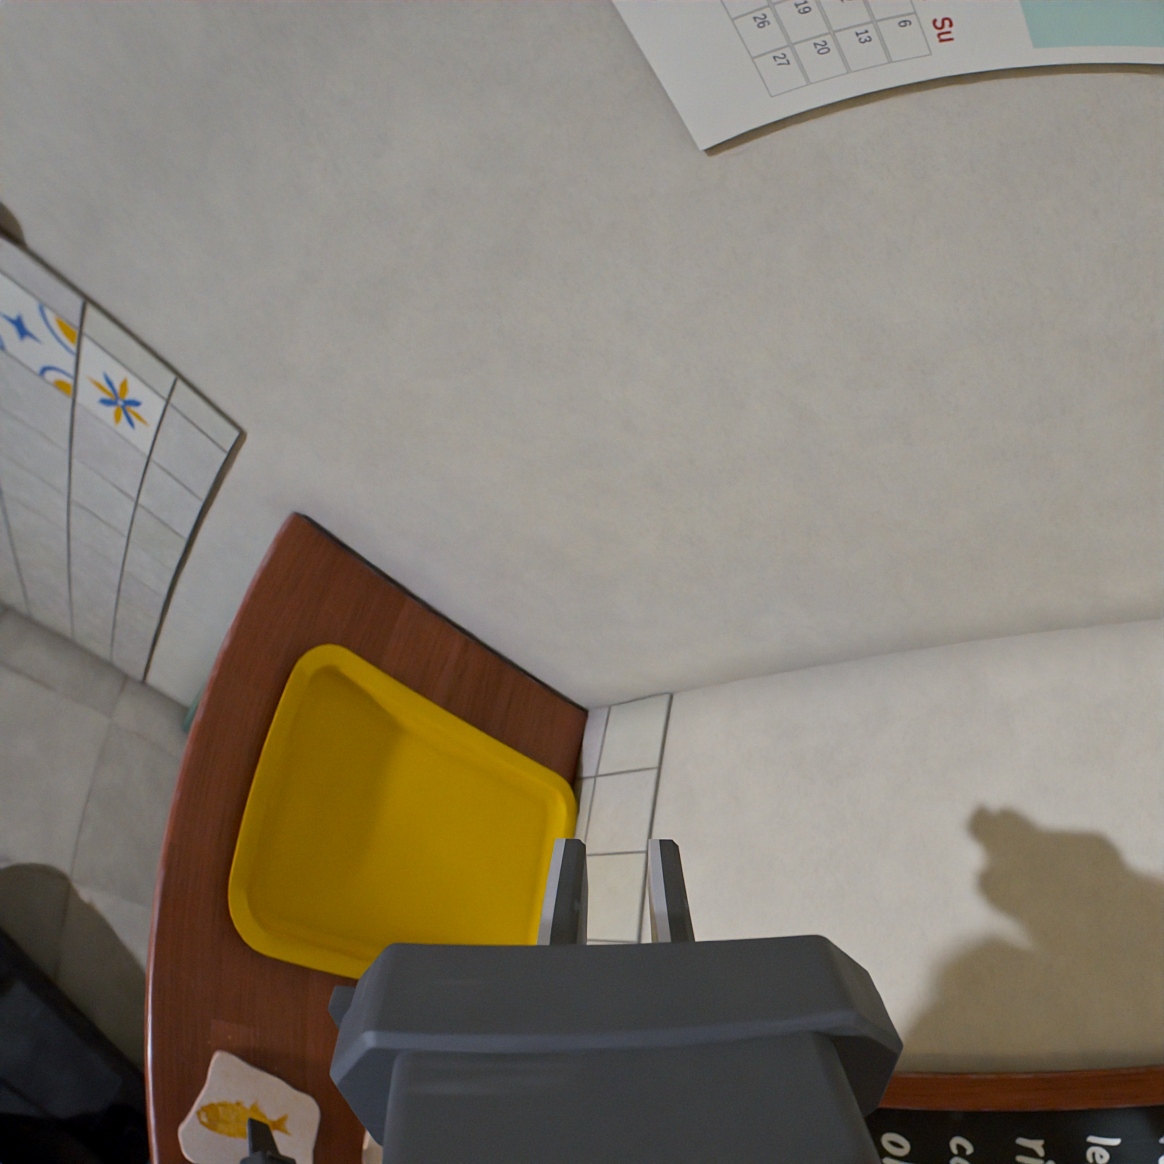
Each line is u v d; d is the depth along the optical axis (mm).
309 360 190
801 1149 82
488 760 538
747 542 451
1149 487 390
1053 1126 413
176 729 529
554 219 181
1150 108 137
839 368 305
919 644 599
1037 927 483
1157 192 185
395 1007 74
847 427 349
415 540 390
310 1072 290
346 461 287
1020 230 219
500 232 176
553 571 460
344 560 367
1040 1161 405
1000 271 243
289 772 319
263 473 254
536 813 608
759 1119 85
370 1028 68
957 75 134
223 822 252
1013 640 582
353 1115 318
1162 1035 425
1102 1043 436
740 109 144
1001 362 301
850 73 131
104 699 344
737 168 178
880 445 364
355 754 388
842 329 279
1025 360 299
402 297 187
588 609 518
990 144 172
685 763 643
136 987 366
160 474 175
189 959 200
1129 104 137
